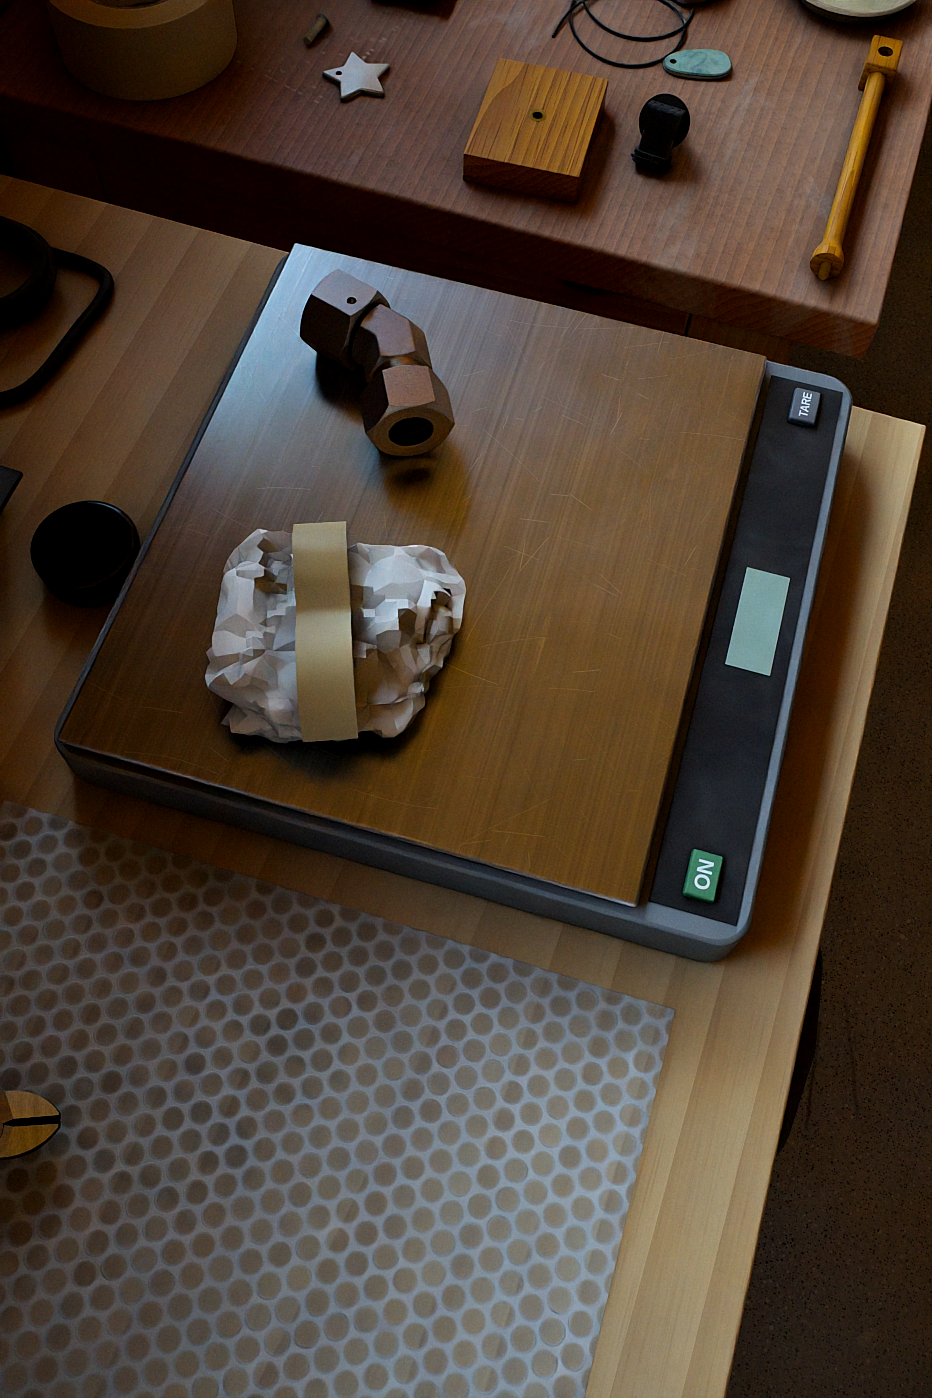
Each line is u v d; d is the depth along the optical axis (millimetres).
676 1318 456
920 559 1671
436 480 566
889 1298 1279
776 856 535
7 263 668
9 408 626
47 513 600
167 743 506
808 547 564
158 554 545
